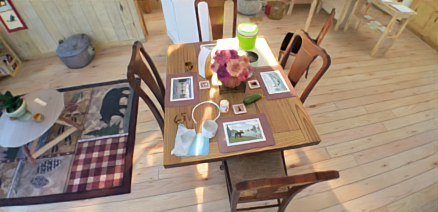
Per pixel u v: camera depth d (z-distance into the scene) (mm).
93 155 1787
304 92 1382
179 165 1007
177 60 1535
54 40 2692
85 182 1616
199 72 1407
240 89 1333
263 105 1242
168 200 1559
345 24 3466
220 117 1177
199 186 1639
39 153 1681
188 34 2538
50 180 1606
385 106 2245
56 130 1956
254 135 1091
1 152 1749
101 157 1777
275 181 678
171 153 995
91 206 1499
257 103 1253
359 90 2419
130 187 1607
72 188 1574
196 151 1025
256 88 1333
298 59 1422
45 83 2448
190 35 2564
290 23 3539
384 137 1958
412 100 2317
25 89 2372
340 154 1837
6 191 1500
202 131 1050
